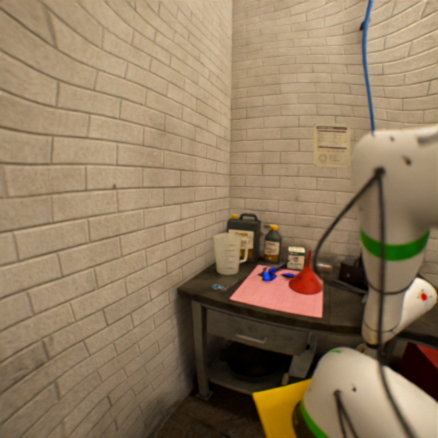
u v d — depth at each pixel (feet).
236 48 3.929
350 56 2.928
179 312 3.172
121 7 1.487
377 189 0.656
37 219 1.210
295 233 4.056
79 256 1.618
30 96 1.030
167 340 2.893
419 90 2.543
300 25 3.191
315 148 3.645
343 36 2.892
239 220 4.097
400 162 0.546
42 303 1.218
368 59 2.793
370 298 1.128
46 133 1.177
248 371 3.673
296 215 4.000
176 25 2.234
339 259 3.727
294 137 3.789
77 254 1.598
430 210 0.490
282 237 4.184
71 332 1.447
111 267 1.973
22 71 0.992
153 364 2.564
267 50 3.648
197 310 3.049
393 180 0.581
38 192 1.200
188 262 3.327
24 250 1.106
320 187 3.722
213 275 3.450
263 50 3.685
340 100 3.257
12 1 0.985
